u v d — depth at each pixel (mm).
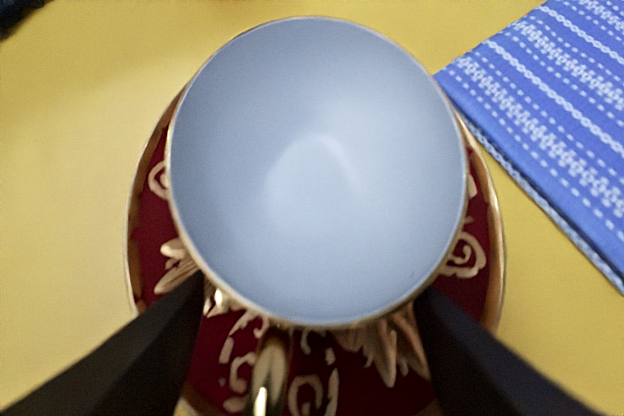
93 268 147
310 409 110
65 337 133
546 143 166
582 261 144
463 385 69
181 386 81
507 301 137
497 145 166
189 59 216
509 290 139
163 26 234
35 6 243
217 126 143
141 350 67
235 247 120
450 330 74
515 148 163
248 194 144
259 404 70
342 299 104
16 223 158
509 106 179
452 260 136
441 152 119
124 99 199
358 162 155
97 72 211
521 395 57
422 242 108
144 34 230
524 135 169
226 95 146
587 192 151
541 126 172
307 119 167
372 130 154
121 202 163
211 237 113
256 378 73
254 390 72
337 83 161
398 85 141
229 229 125
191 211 111
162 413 74
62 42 227
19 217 160
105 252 150
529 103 180
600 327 131
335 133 163
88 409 55
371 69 149
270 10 241
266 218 141
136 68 212
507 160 165
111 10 245
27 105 198
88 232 155
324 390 114
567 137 168
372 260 119
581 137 169
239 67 147
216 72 137
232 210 134
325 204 146
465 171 102
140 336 71
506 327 132
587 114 175
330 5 243
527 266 144
